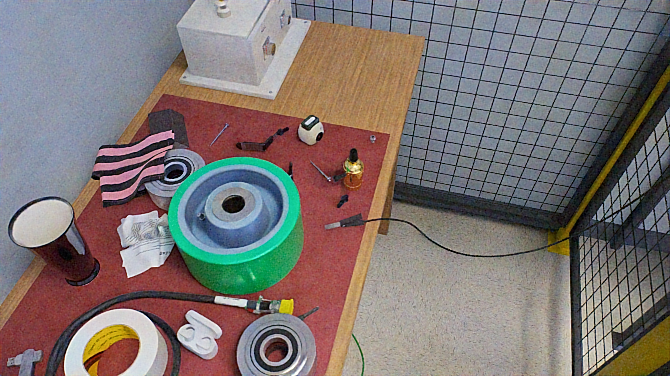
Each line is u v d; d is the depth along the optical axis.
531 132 1.498
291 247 0.779
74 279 0.802
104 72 1.047
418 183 1.815
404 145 1.603
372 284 1.698
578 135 1.462
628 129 1.323
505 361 1.535
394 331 1.597
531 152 1.491
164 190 0.874
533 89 1.379
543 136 1.498
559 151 1.527
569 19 1.201
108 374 0.732
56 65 0.914
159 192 0.873
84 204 0.921
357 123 1.036
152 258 0.831
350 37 1.211
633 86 1.294
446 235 1.810
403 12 1.299
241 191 0.789
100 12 0.999
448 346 1.566
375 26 1.353
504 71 1.359
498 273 1.715
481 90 1.426
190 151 0.929
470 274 1.715
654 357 0.983
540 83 1.299
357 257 0.846
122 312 0.736
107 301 0.790
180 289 0.812
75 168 1.018
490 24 1.263
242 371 0.685
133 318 0.730
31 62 0.858
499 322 1.611
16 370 0.737
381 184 0.939
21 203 0.898
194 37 1.028
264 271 0.761
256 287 0.787
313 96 1.087
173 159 0.915
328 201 0.914
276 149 0.992
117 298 0.793
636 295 1.660
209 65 1.079
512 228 1.824
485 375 1.511
